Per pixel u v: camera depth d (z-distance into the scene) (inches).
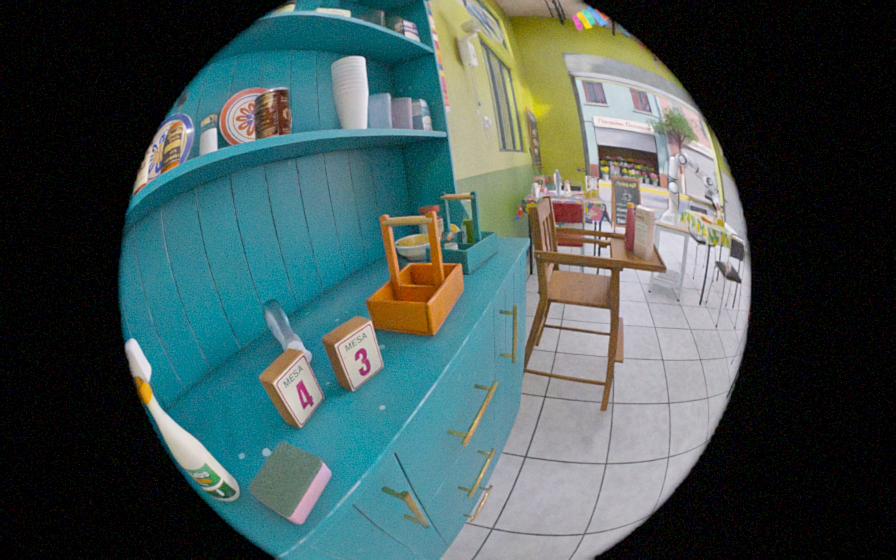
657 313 69.54
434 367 16.21
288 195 23.14
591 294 45.66
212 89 11.53
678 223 71.16
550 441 42.91
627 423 40.12
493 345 26.09
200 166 9.75
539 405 51.85
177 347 13.52
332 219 28.60
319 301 26.73
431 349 17.86
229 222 17.97
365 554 9.68
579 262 39.90
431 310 18.43
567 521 25.78
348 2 19.94
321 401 14.09
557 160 167.03
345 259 30.96
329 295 27.76
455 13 50.02
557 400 51.86
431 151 36.40
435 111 33.49
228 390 14.70
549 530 25.32
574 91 137.19
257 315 21.32
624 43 85.31
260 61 14.94
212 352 16.88
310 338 20.57
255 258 20.83
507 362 32.61
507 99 104.80
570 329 62.39
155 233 11.07
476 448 25.77
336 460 10.45
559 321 78.04
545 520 27.60
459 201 37.80
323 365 17.33
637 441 35.00
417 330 19.31
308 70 20.86
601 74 110.04
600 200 89.94
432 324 18.72
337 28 16.50
